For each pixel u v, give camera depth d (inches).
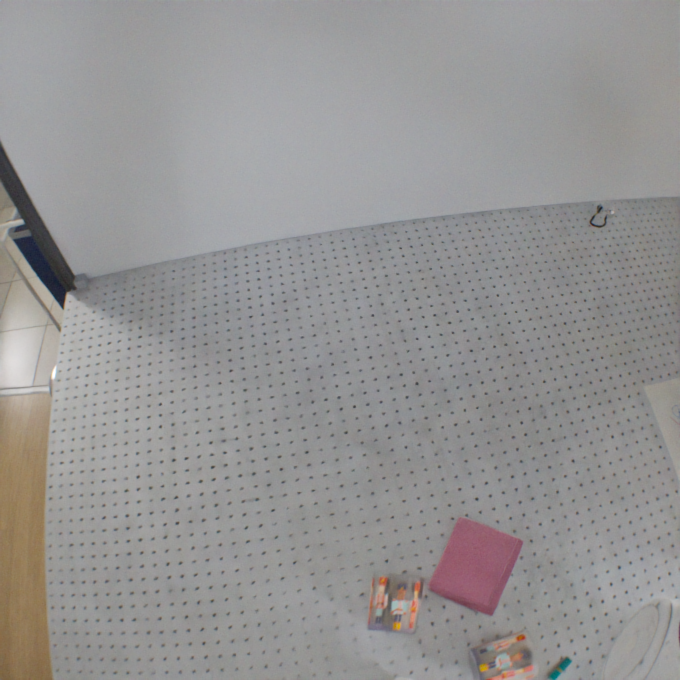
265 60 33.92
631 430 38.06
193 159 39.97
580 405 39.35
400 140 42.27
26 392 80.46
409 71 36.66
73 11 26.65
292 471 37.53
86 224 42.70
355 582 33.13
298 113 38.40
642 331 42.83
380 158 43.59
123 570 33.51
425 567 33.49
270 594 33.21
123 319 45.36
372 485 36.80
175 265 48.50
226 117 37.37
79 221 42.20
